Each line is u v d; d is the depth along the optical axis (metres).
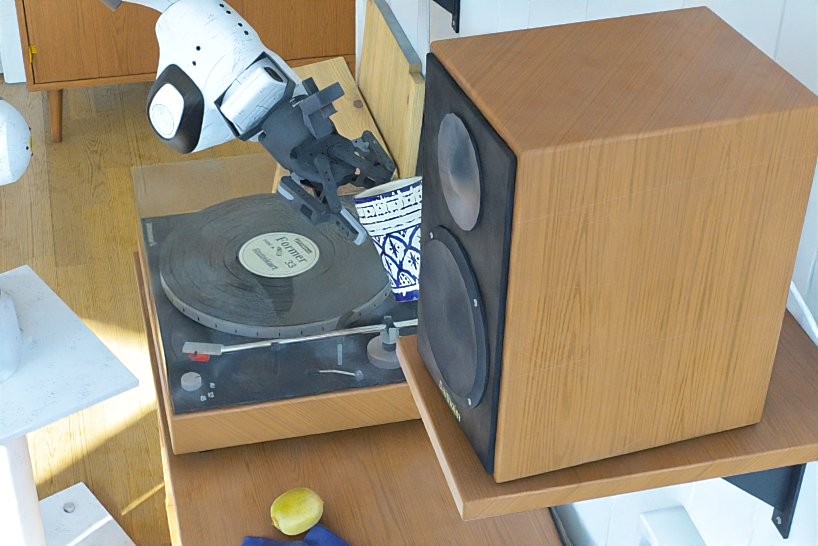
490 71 0.792
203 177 3.311
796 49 0.957
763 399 0.889
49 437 2.547
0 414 1.800
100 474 2.471
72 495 2.408
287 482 1.573
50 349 1.913
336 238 1.800
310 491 1.503
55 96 3.354
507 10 1.574
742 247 0.808
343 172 1.522
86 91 3.655
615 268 0.783
